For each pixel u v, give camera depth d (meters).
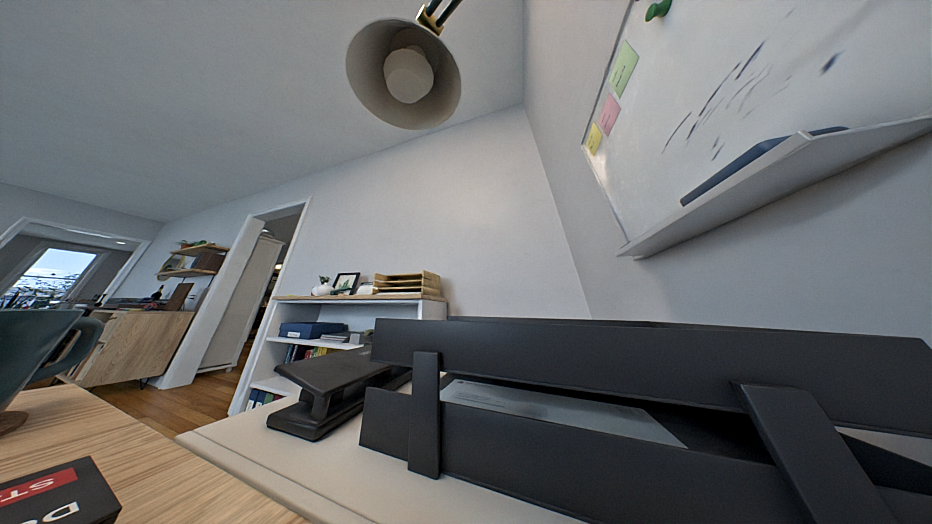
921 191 0.133
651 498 0.112
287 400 0.266
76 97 1.540
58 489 0.083
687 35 0.250
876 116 0.137
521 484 0.133
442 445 0.157
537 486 0.130
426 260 1.242
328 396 0.202
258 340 1.481
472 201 1.298
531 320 0.380
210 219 2.994
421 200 1.478
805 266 0.193
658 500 0.111
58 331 0.158
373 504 0.126
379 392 0.192
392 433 0.174
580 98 0.586
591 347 0.148
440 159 1.589
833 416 0.102
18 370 0.142
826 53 0.153
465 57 1.252
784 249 0.205
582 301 0.856
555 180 0.998
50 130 1.837
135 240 3.498
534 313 0.905
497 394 0.291
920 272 0.139
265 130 1.794
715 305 0.289
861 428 0.098
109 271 5.571
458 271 1.131
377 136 1.833
